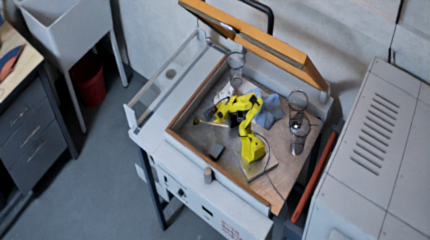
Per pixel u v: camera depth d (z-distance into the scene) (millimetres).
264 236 1327
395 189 1034
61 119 2267
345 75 1648
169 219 2254
